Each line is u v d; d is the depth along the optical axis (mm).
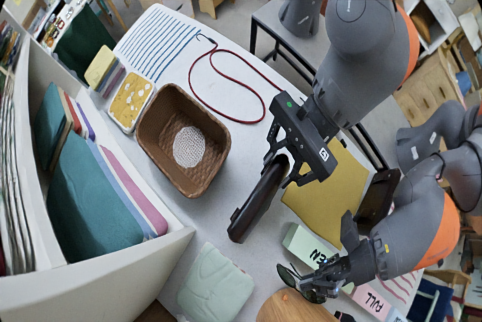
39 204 76
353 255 257
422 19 601
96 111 463
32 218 64
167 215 412
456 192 139
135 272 180
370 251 239
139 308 289
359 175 495
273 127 335
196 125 509
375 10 109
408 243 174
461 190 121
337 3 145
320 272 322
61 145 304
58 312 52
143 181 425
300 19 661
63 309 58
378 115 673
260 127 518
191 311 396
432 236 138
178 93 444
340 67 191
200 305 400
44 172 292
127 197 327
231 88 539
